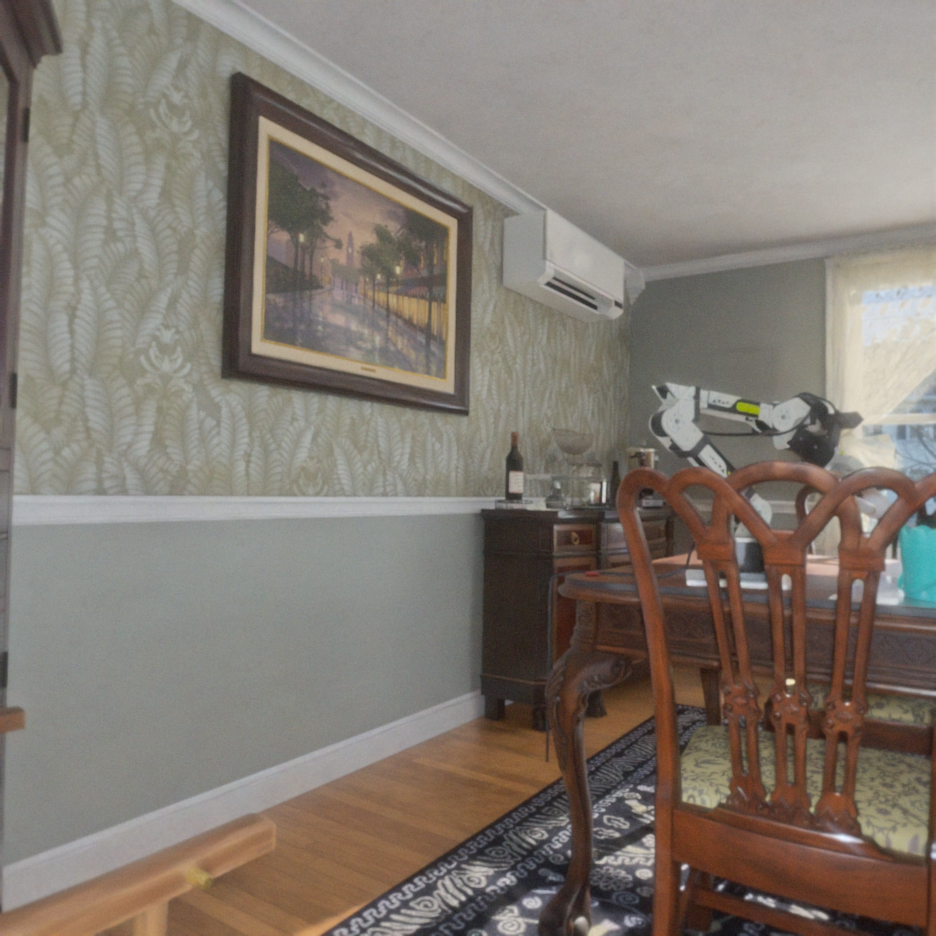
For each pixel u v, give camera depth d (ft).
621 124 8.988
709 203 11.387
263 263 7.235
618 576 5.327
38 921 1.078
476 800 7.598
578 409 13.101
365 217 8.474
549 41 7.340
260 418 7.296
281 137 7.418
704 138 9.292
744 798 3.853
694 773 4.376
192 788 6.646
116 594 6.064
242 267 6.910
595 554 10.478
